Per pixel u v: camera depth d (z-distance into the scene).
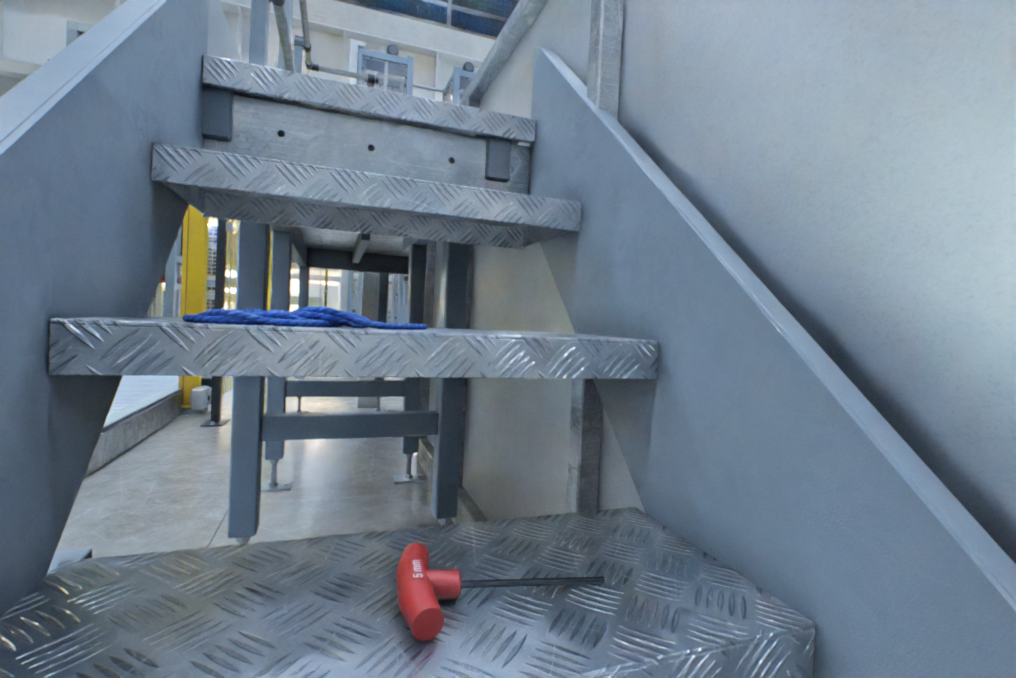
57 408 0.408
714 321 0.500
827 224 0.444
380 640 0.338
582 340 0.548
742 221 0.537
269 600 0.379
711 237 0.531
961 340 0.346
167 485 1.745
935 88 0.367
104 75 0.466
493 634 0.351
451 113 0.919
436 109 0.910
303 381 1.772
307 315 0.477
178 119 0.682
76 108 0.419
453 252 1.277
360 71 7.329
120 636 0.330
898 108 0.391
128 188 0.529
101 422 0.488
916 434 0.370
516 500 1.144
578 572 0.444
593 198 0.746
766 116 0.512
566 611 0.383
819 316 0.448
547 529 0.533
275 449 1.740
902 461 0.342
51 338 0.390
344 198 0.662
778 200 0.494
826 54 0.451
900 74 0.391
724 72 0.571
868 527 0.350
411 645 0.335
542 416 1.022
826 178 0.447
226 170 0.614
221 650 0.321
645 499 0.596
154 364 0.414
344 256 3.145
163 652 0.317
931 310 0.364
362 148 0.890
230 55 0.991
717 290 0.497
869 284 0.407
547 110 0.926
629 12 0.767
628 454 0.634
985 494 0.330
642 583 0.430
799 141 0.474
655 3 0.703
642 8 0.734
